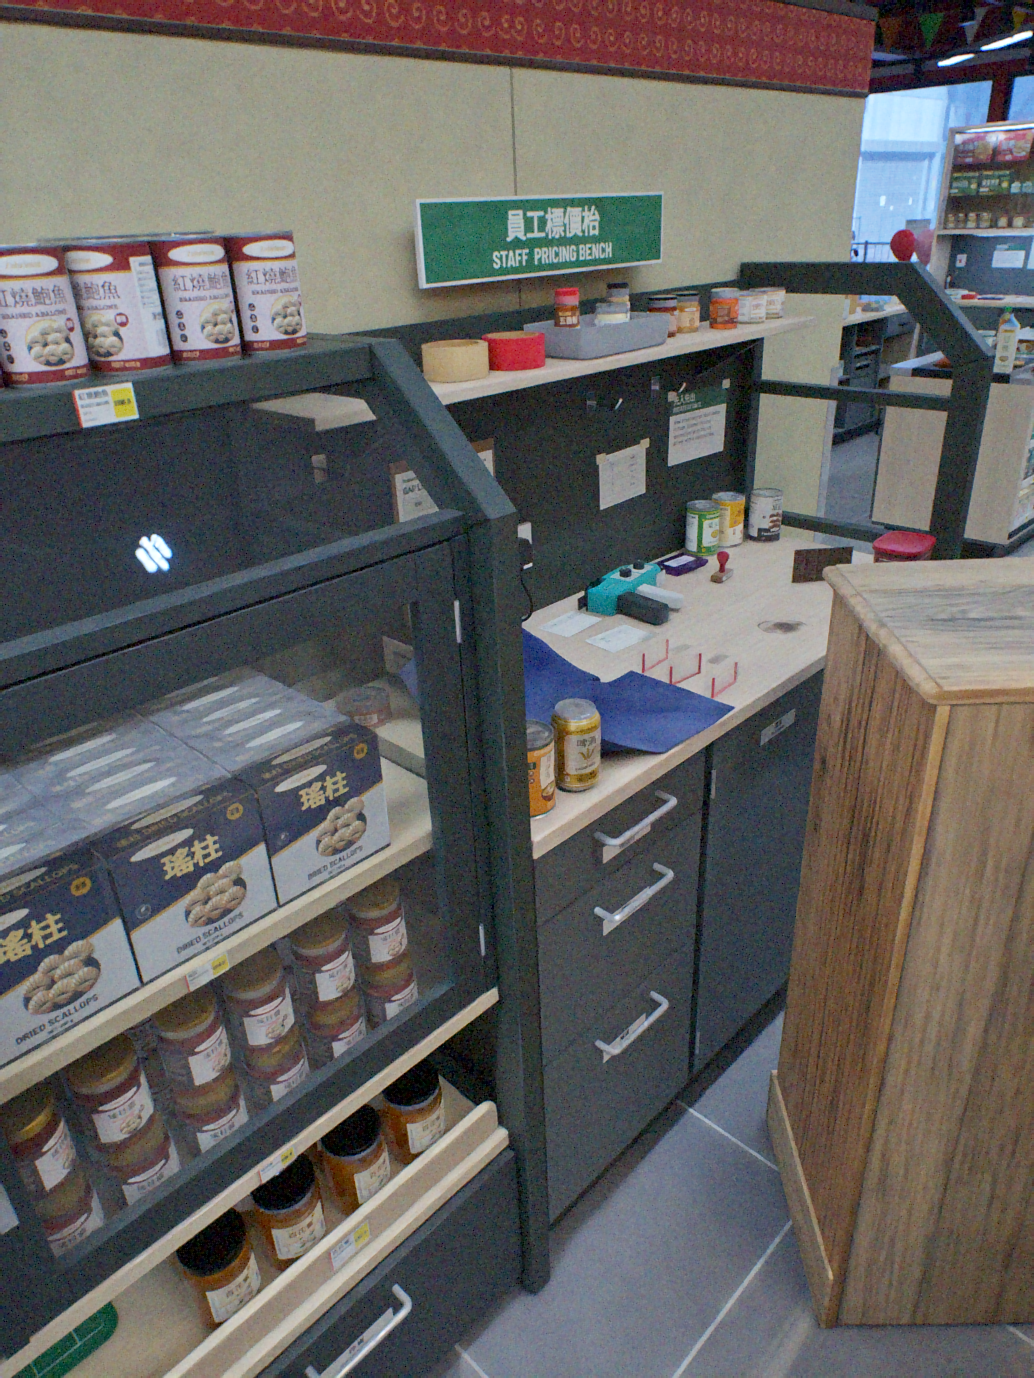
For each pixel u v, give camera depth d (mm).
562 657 1533
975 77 9347
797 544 2153
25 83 1042
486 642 1040
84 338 850
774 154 2043
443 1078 1508
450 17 1390
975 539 4530
